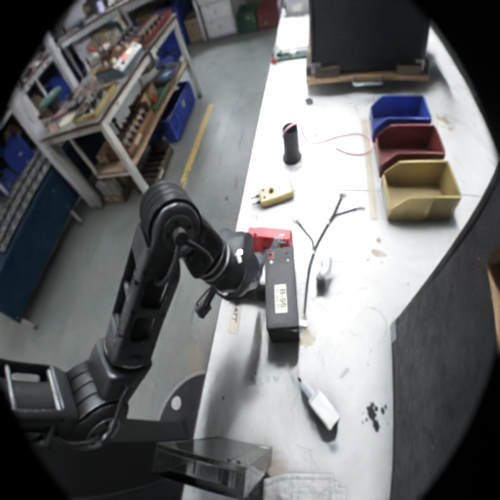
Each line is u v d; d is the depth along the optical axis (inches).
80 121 57.78
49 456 15.24
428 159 22.48
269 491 15.32
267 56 107.96
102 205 88.61
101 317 66.64
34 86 154.96
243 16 120.43
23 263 66.56
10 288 62.38
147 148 98.28
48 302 75.17
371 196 24.96
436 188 23.19
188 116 99.70
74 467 17.15
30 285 69.00
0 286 59.08
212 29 129.24
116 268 73.27
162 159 88.94
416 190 23.71
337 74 31.43
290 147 28.15
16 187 73.29
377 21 25.74
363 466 15.59
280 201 27.46
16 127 146.28
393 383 17.10
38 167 73.21
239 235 14.76
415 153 22.42
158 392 53.42
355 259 22.52
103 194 87.13
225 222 70.12
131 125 73.60
